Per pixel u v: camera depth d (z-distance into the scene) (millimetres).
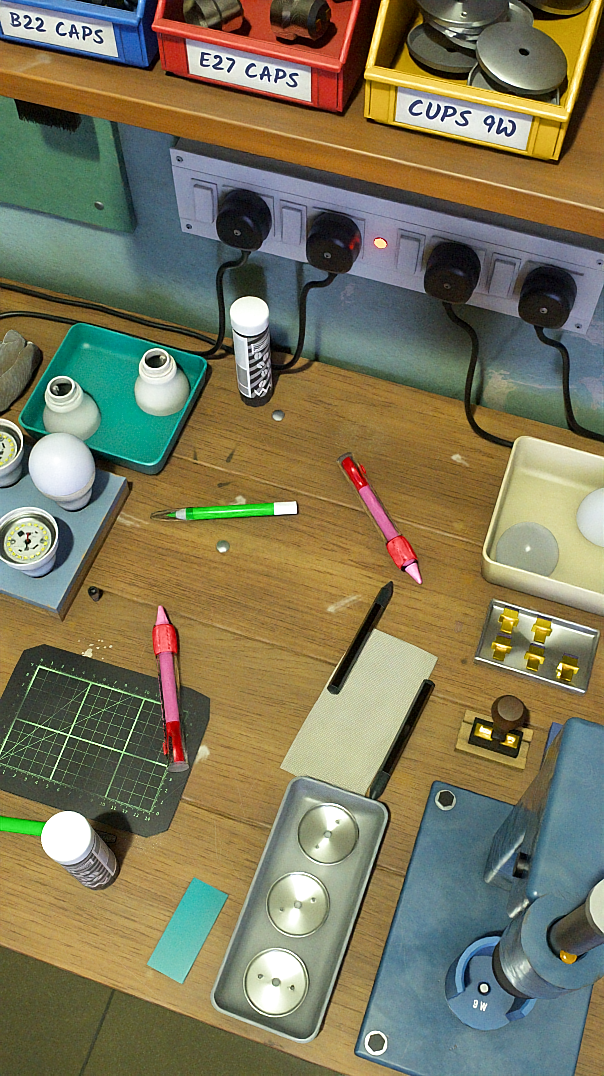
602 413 1026
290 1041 793
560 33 587
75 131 911
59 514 971
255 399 1047
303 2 558
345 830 860
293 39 578
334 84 547
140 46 568
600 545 977
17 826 855
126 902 841
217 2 559
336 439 1042
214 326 1112
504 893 827
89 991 1567
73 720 908
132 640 945
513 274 842
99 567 979
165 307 1112
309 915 830
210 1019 801
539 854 550
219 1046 1532
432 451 1035
